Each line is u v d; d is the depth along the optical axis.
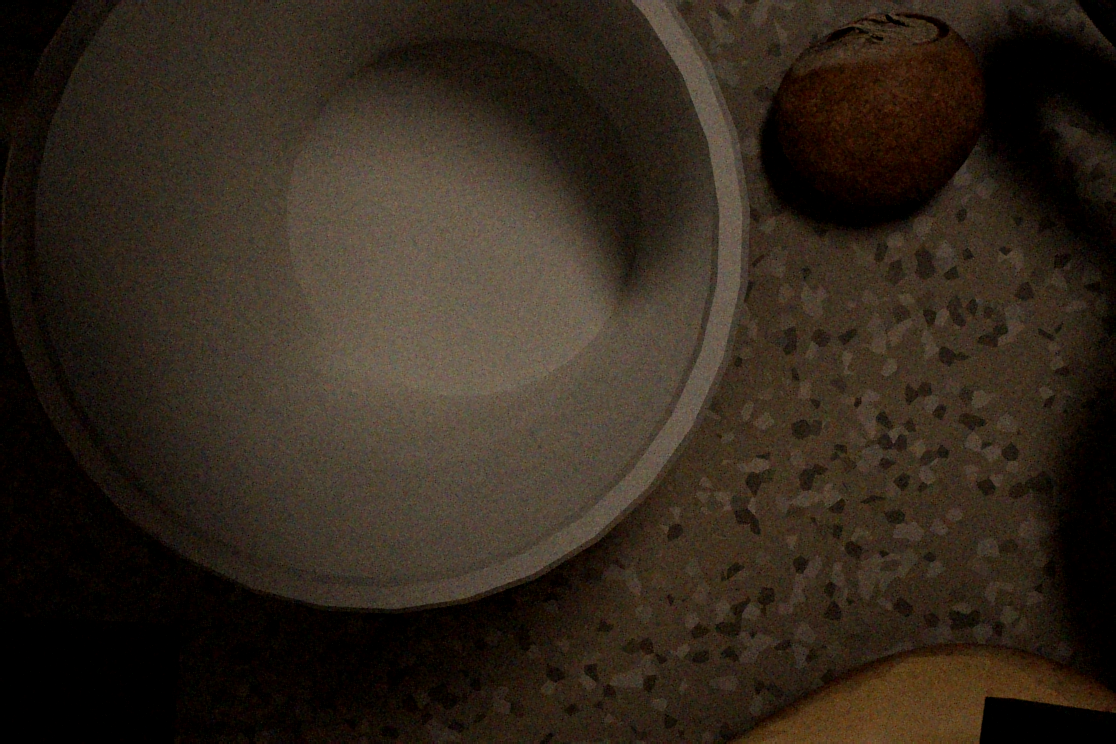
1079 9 0.312
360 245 0.318
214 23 0.269
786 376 0.321
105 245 0.267
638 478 0.245
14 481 0.334
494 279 0.317
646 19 0.240
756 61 0.317
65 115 0.251
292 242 0.319
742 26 0.317
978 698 0.293
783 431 0.322
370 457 0.289
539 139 0.314
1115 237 0.314
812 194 0.318
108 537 0.334
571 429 0.281
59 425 0.251
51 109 0.248
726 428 0.323
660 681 0.327
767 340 0.321
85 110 0.255
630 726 0.328
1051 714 0.109
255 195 0.308
